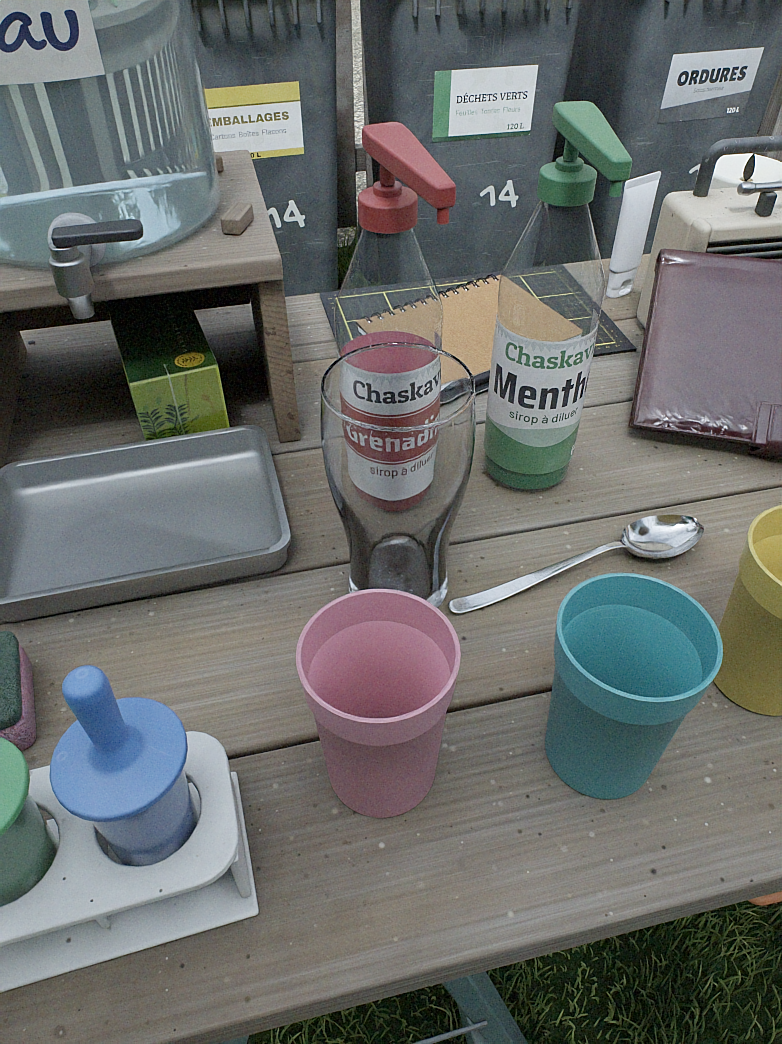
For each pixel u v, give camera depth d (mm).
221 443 600
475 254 2046
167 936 355
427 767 378
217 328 759
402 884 375
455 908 367
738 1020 998
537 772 417
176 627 491
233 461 607
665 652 390
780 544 428
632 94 1850
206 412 596
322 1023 990
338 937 358
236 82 1629
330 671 387
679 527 541
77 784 300
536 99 1794
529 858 384
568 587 512
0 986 341
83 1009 338
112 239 429
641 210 740
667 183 2027
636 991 1023
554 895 371
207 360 577
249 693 455
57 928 316
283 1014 342
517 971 1007
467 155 1855
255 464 604
